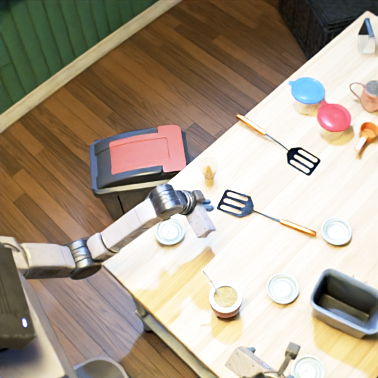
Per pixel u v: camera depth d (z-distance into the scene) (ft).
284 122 6.594
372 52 6.939
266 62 10.778
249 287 5.630
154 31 11.317
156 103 10.397
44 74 10.185
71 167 9.799
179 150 7.884
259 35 11.140
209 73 10.697
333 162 6.298
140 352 8.174
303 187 6.159
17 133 10.221
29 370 3.612
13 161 9.921
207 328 5.444
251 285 5.639
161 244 5.904
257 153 6.399
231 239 5.896
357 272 5.647
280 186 6.178
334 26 9.421
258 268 5.725
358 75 6.906
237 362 3.490
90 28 10.309
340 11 9.478
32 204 9.473
